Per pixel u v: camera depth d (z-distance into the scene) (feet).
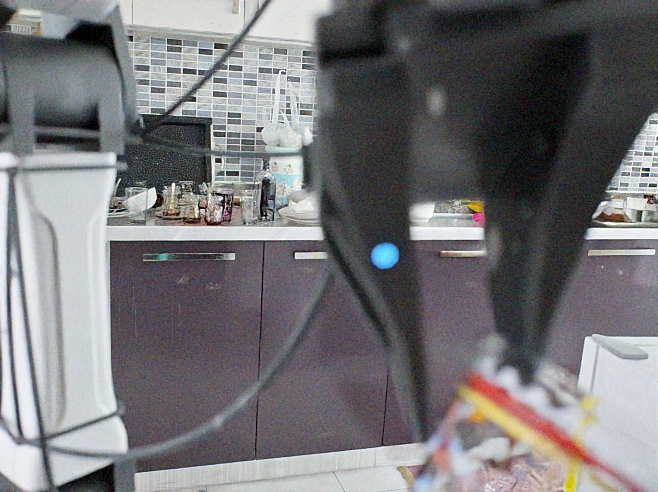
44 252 1.191
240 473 7.273
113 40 1.261
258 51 8.139
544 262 0.565
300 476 7.475
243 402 0.854
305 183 0.712
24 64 1.113
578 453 0.530
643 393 3.625
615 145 0.497
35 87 1.125
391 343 0.698
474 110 0.539
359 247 0.541
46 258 1.196
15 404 1.182
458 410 0.626
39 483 1.239
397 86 0.431
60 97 1.162
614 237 7.744
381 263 0.551
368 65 0.436
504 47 0.453
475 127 0.570
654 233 7.908
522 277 0.604
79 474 1.297
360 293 0.714
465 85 0.497
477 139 0.595
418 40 0.438
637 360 3.843
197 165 7.992
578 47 0.458
